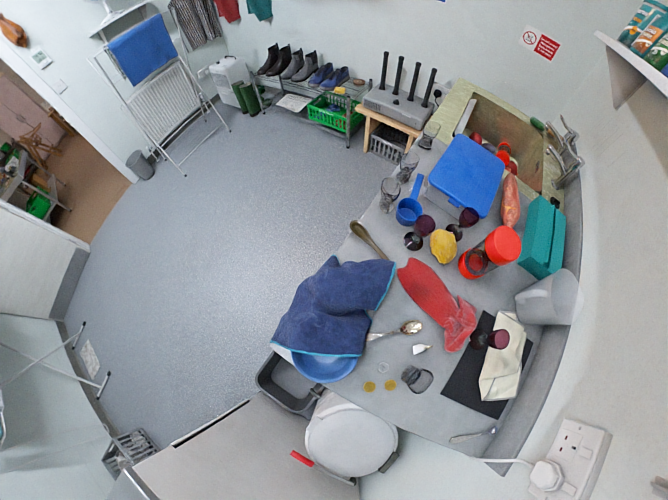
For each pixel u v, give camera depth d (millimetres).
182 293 1372
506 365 390
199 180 1725
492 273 492
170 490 226
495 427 343
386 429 619
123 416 963
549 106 792
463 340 393
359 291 413
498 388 383
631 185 267
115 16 683
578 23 381
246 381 1172
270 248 1487
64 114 787
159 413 1025
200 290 1383
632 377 140
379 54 1216
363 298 417
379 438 602
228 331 1287
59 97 691
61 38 497
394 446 600
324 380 383
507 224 509
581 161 445
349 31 1149
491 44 751
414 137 1382
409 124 1292
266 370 1127
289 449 687
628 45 195
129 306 1319
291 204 1605
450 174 501
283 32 1364
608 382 176
